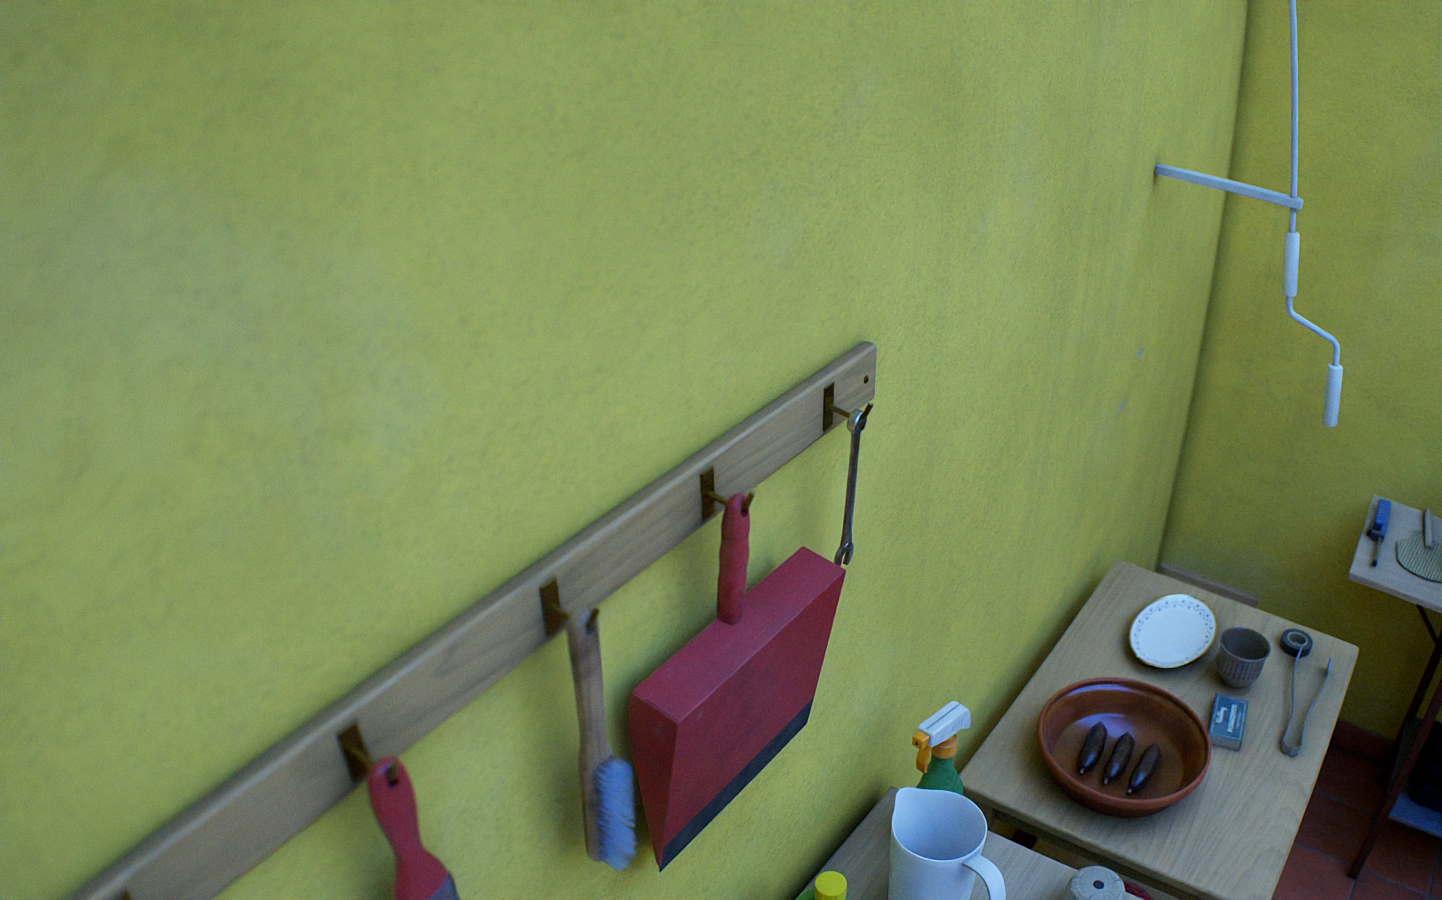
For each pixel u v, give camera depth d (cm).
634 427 81.9
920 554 137.3
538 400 72.4
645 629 91.8
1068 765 169.8
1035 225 135.4
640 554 84.9
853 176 95.7
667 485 85.3
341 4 49.6
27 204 39.7
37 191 39.9
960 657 164.5
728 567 90.8
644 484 85.2
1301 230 219.6
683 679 89.1
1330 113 203.0
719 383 89.2
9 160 38.1
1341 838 244.6
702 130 76.7
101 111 41.1
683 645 97.6
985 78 111.1
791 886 138.6
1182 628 197.2
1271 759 169.6
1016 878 138.3
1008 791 166.9
